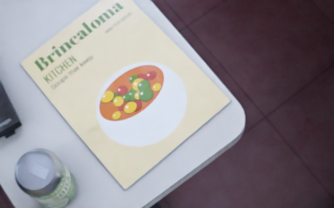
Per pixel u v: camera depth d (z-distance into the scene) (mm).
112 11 935
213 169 1303
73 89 891
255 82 1370
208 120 862
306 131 1320
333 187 1270
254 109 1347
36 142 869
